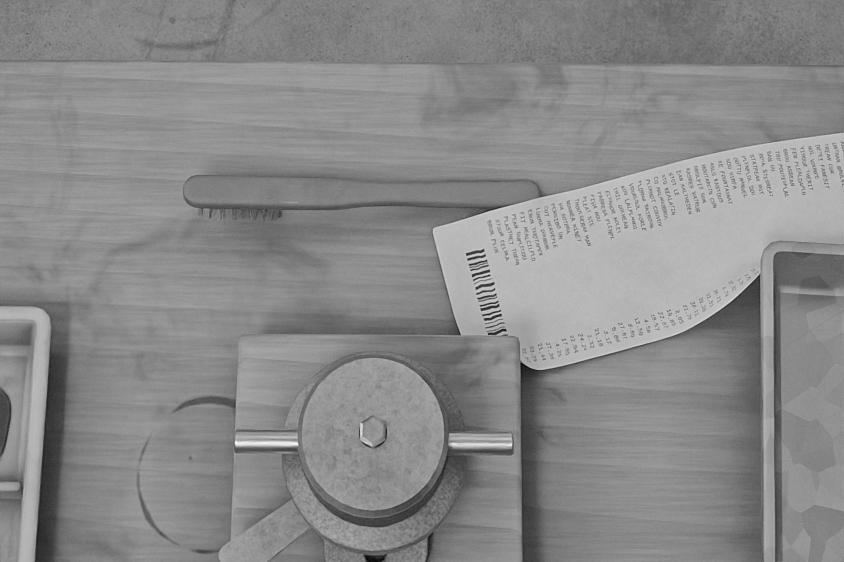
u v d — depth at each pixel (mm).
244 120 826
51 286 802
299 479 682
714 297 792
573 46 1808
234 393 786
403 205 802
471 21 1816
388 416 667
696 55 1804
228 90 831
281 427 736
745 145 822
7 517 766
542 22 1816
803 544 762
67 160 820
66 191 816
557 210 810
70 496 772
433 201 801
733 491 772
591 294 798
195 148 822
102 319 797
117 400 785
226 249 807
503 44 1808
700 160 819
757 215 811
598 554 764
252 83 832
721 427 781
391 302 799
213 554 764
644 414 783
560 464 776
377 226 810
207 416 783
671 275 802
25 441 775
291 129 825
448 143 822
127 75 833
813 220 810
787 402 781
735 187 815
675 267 803
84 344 793
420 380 671
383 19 1817
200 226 810
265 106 828
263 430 678
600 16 1818
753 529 767
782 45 1807
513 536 722
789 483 770
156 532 767
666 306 797
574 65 835
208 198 784
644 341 792
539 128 825
